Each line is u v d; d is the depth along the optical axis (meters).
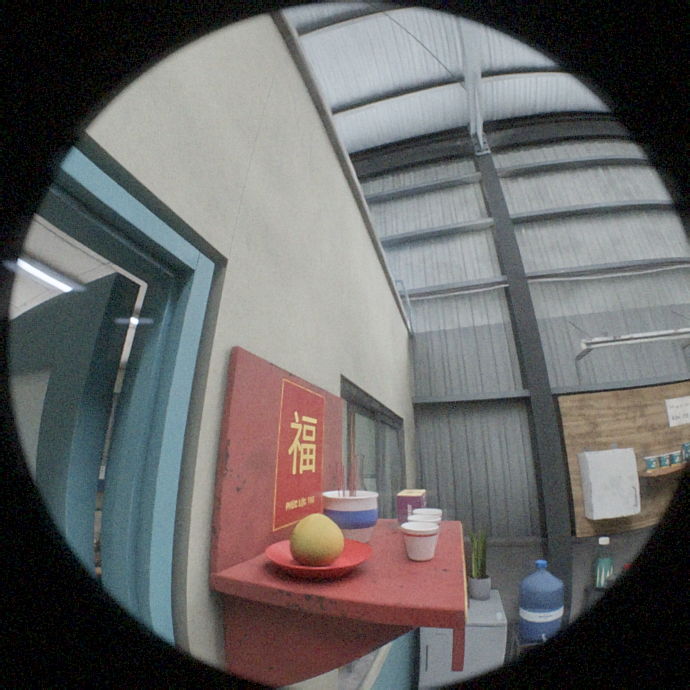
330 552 0.359
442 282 2.874
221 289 0.436
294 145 0.725
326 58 2.728
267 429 0.483
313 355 0.716
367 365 1.199
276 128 0.637
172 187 0.353
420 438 2.458
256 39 0.559
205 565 0.338
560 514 1.818
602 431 1.986
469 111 3.031
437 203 3.182
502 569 1.901
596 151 2.824
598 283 2.410
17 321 0.461
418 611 0.266
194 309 0.374
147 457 0.308
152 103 0.315
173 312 0.367
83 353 0.334
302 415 0.602
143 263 0.341
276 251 0.597
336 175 1.055
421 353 2.705
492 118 3.169
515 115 3.094
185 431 0.374
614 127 2.761
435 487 2.326
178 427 0.331
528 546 1.901
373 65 2.773
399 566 0.383
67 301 0.392
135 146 0.298
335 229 0.980
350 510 0.485
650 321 2.179
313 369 0.708
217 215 0.435
